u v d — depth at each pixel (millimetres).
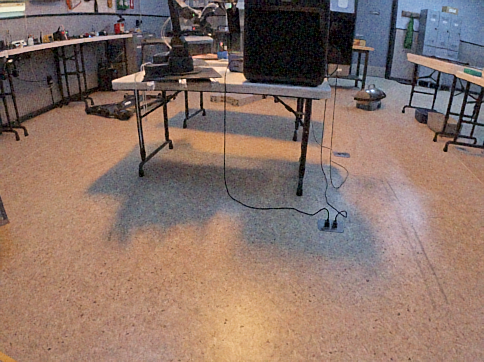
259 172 1946
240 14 6525
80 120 3033
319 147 2367
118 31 4409
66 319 894
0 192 1632
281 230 1406
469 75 1907
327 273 1150
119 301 995
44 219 1409
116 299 1002
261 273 1155
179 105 3515
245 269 1174
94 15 4038
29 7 2809
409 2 5686
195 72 1430
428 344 816
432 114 3054
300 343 869
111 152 2219
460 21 5154
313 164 2074
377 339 861
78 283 1051
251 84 1396
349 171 1987
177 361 803
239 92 1465
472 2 5253
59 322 878
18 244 1214
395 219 1480
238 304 1015
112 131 2670
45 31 3154
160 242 1307
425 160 2207
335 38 1597
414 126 3072
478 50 5713
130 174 1892
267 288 1084
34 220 1395
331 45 1623
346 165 2073
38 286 1008
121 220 1442
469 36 5647
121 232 1356
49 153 2208
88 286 1043
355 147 2396
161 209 1543
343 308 989
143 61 4421
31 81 3063
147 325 914
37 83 3227
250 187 1769
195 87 1457
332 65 4665
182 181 1820
